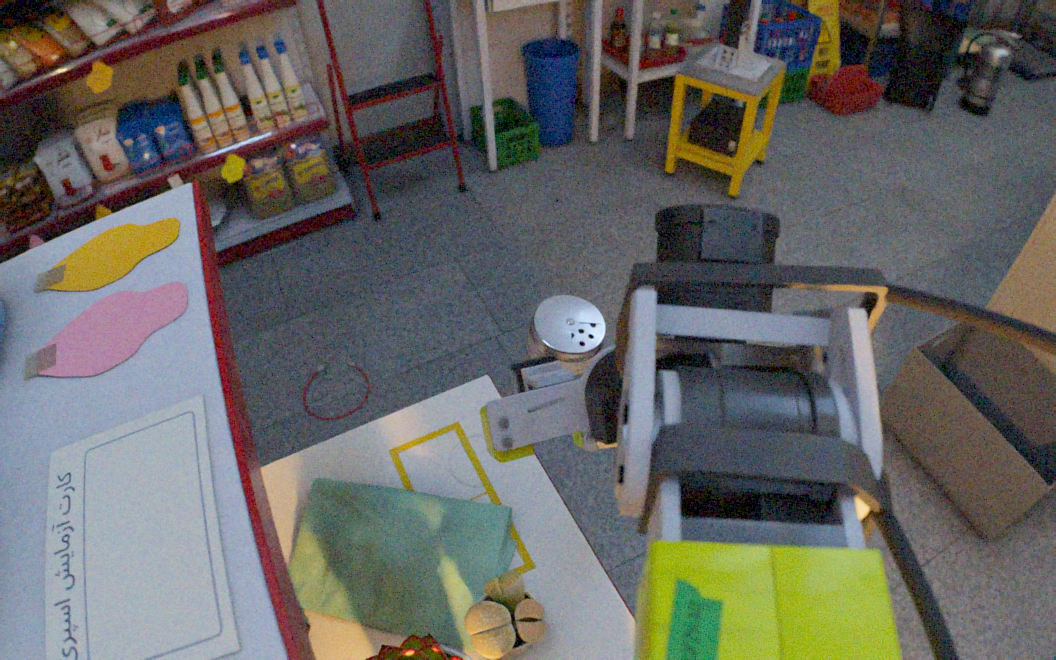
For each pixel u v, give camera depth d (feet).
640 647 0.527
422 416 2.189
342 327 6.550
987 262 7.077
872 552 0.515
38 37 4.580
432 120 8.344
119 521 0.720
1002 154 8.825
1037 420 4.974
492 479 2.029
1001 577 4.579
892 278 6.870
